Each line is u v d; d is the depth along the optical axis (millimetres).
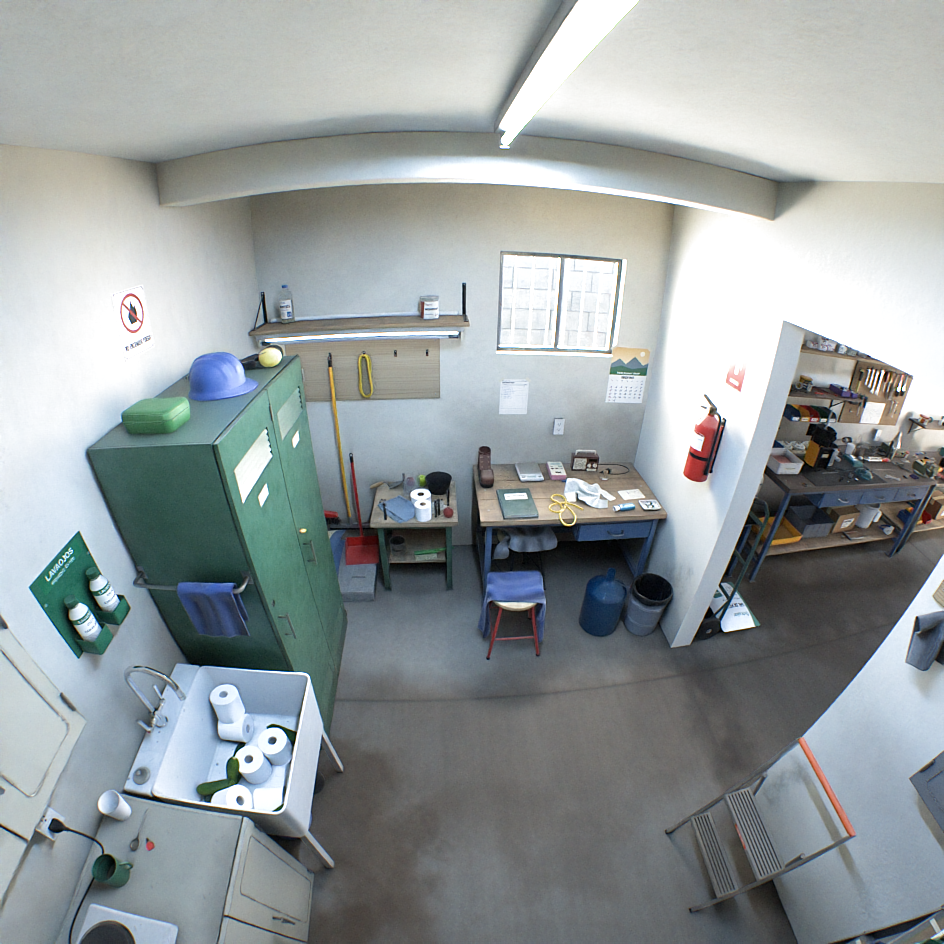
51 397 955
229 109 877
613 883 1484
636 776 1948
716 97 747
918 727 916
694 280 2309
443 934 1309
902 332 1044
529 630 2850
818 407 3158
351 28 543
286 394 1731
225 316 2082
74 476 1060
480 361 2855
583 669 2572
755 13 387
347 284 2534
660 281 2648
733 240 1890
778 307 1647
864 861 962
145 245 1328
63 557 989
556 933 1310
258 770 1366
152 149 1086
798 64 491
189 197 1374
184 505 1227
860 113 591
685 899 1378
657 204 2392
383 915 1363
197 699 1450
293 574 1767
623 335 2825
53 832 689
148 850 864
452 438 3118
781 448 3050
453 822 1764
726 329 2060
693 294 2340
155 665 1394
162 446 1123
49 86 470
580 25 470
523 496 2828
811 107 648
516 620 2925
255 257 2381
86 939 578
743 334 1923
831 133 756
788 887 1268
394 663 2589
